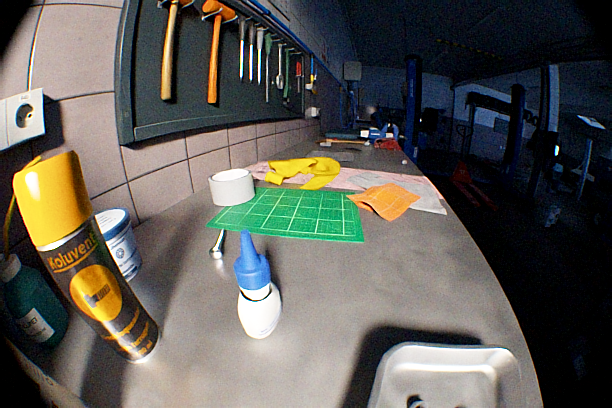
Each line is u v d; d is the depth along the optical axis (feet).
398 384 0.354
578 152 13.745
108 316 0.287
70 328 0.297
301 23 3.612
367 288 0.765
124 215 0.693
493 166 14.989
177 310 0.599
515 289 3.082
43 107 0.335
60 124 0.485
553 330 1.430
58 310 0.280
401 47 15.186
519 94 7.957
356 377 0.420
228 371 0.421
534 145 7.730
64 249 0.201
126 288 0.389
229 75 1.891
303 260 0.942
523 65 6.802
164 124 1.229
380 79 24.987
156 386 0.299
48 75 0.292
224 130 2.098
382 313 0.640
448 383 0.308
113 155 0.920
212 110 1.779
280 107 3.299
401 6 7.916
